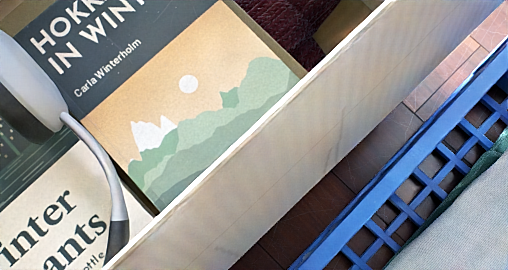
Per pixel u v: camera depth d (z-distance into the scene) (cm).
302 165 29.5
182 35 44.5
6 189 41.5
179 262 25.7
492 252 46.2
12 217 41.1
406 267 46.3
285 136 23.5
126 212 38.7
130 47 44.5
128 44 44.6
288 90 43.4
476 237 46.3
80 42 44.7
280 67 43.8
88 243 40.5
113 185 37.9
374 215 51.7
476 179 47.5
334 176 52.5
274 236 51.6
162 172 42.5
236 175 22.5
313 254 27.7
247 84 43.6
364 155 52.8
